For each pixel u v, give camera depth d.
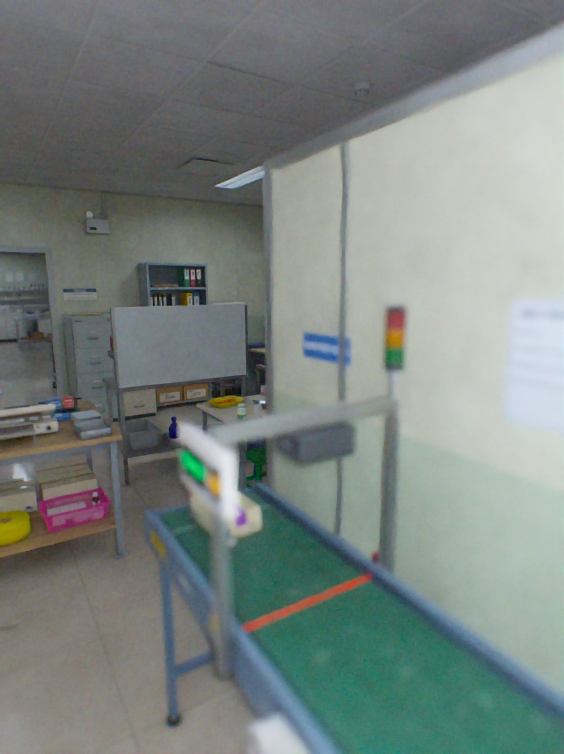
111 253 6.285
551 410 1.089
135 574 2.835
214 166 4.842
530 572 1.177
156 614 2.488
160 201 6.506
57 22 2.219
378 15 2.176
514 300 1.137
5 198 5.581
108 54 2.528
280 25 2.264
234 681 2.064
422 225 1.351
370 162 1.500
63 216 5.924
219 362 4.354
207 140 4.028
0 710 1.929
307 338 1.897
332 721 0.982
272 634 1.227
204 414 3.888
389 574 1.449
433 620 1.283
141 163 4.768
